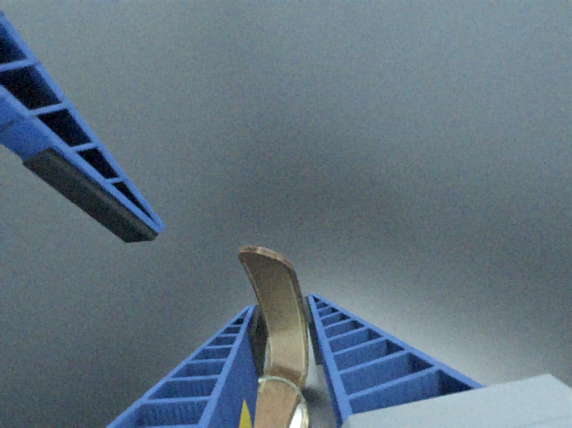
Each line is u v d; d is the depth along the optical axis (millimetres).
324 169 237
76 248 217
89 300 193
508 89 271
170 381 81
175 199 235
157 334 176
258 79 320
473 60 302
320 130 264
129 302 189
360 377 69
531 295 167
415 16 368
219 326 175
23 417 157
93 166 94
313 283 184
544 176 212
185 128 285
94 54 397
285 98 296
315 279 186
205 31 402
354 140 252
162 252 208
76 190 90
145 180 250
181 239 213
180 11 451
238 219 218
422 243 192
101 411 155
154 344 173
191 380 80
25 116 75
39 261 214
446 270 180
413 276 180
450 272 180
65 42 431
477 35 329
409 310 169
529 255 180
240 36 383
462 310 166
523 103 258
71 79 364
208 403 66
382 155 239
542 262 177
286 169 241
